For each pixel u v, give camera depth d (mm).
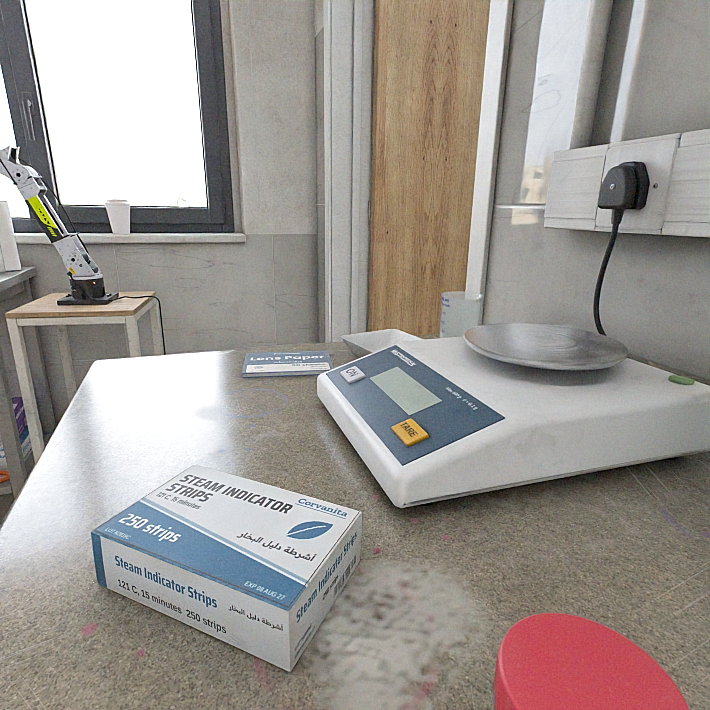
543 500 311
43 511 296
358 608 227
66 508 299
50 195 1825
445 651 206
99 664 200
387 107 1751
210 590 204
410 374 390
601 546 270
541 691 121
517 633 136
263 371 529
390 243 1899
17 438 1524
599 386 350
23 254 1767
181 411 437
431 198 1903
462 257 2021
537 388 345
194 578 206
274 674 195
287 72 1868
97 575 238
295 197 2004
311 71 1893
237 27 1778
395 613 224
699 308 542
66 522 286
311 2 1829
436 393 351
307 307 2151
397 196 1855
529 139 777
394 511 298
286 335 2157
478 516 294
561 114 710
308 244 2074
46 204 1502
